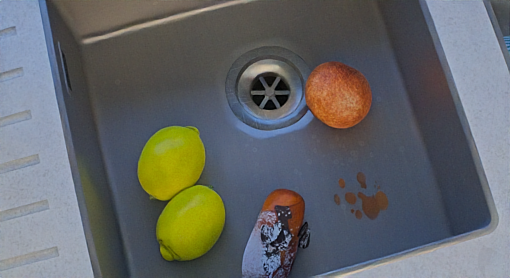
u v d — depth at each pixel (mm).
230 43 1036
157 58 1031
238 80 1033
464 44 844
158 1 994
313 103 957
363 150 997
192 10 1040
